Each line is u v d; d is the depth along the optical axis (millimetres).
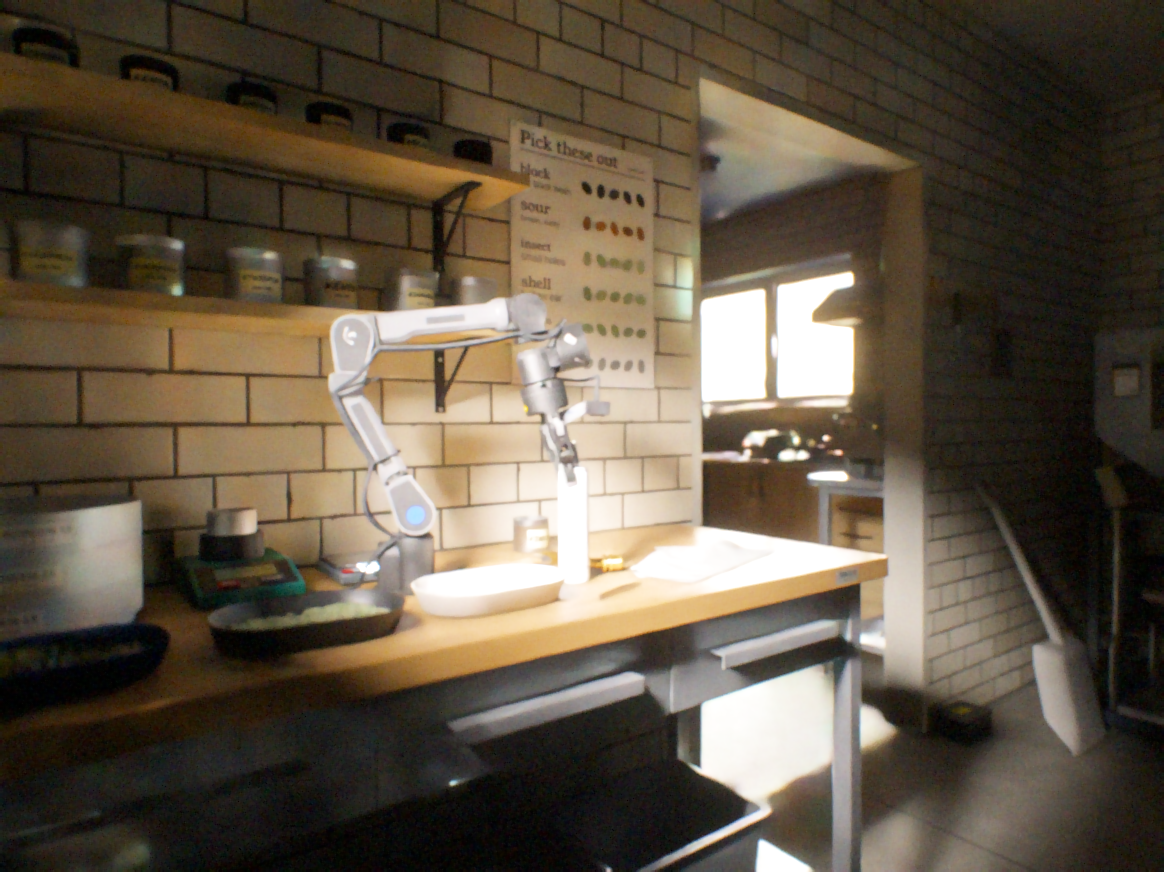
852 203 4724
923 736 2641
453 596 960
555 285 1666
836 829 1440
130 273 1068
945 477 2731
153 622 972
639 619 1036
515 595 1004
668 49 1878
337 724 825
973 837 1998
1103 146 3605
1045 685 2553
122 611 937
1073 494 3438
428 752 891
